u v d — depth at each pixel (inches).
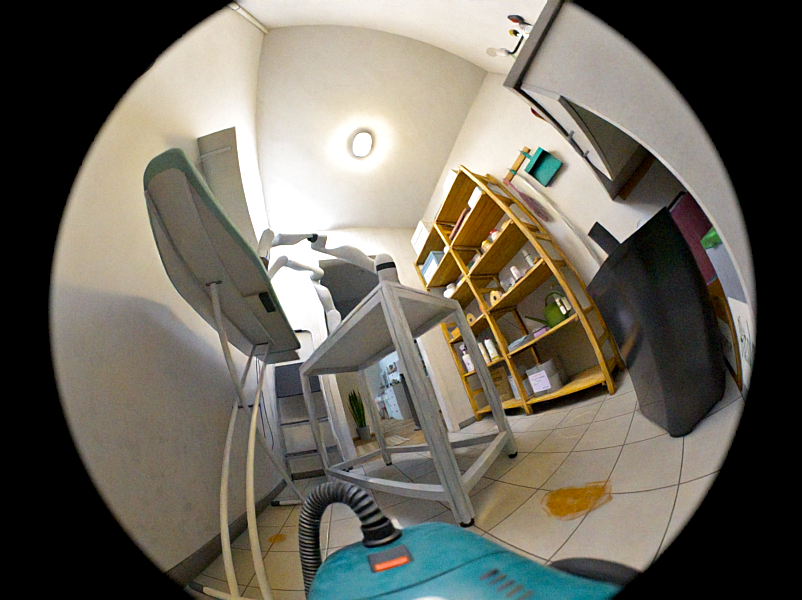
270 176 54.45
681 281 4.81
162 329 12.33
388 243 94.94
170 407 10.69
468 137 57.24
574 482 10.37
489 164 53.85
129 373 5.64
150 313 10.26
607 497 5.36
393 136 57.64
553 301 45.62
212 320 22.17
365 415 115.14
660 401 6.41
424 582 2.36
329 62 24.60
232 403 26.93
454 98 45.20
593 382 25.52
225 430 21.23
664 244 5.89
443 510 16.90
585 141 9.31
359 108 43.87
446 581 2.22
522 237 46.96
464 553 3.67
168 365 12.44
